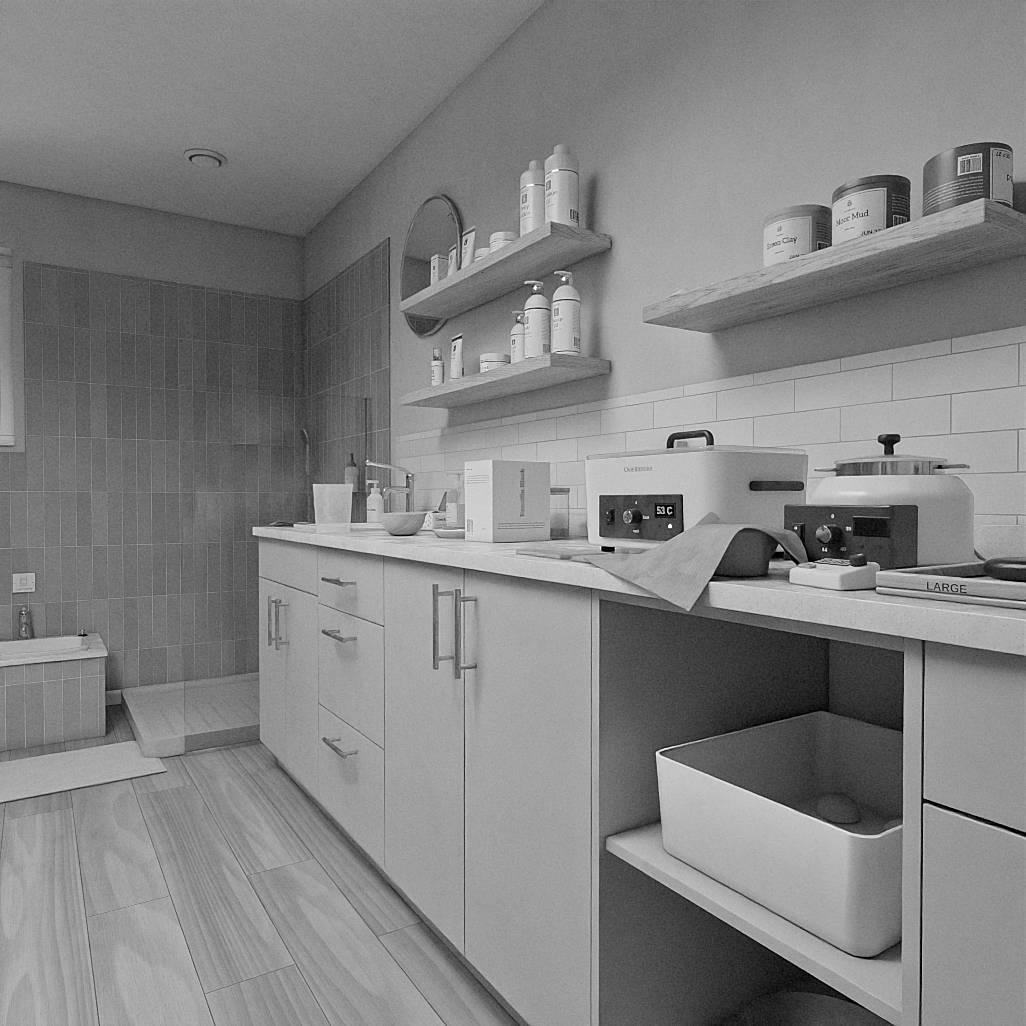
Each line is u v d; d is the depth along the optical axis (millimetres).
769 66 1528
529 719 1275
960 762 680
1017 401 1142
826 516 1018
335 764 2109
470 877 1455
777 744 1236
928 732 704
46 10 2231
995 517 1169
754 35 1559
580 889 1160
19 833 2258
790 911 894
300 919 1794
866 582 824
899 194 1176
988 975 662
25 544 3479
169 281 3799
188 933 1736
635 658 1155
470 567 1402
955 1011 686
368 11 2237
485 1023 1437
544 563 1198
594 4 1999
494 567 1329
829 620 769
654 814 1180
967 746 675
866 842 813
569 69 2095
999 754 653
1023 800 637
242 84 2629
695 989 1235
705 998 1248
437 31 2332
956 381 1217
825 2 1419
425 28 2317
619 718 1139
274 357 4077
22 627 3312
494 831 1377
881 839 816
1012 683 643
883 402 1322
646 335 1842
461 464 2630
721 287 1381
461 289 2314
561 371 1918
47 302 3512
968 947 676
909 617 698
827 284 1285
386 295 3173
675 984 1210
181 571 3840
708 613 934
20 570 3470
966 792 676
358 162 3236
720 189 1640
